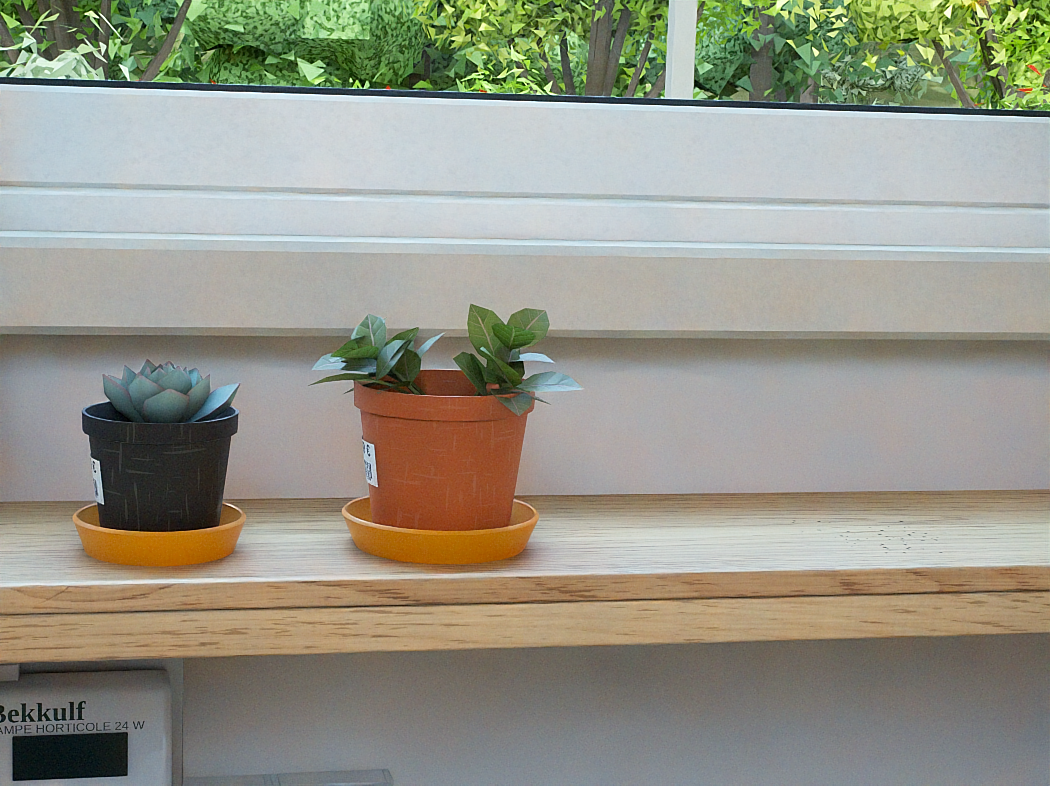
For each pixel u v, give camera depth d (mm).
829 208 1161
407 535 903
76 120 1107
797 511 1049
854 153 1206
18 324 1024
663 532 989
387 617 834
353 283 1058
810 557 947
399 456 910
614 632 857
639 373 1152
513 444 923
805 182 1202
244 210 1088
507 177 1163
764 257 1105
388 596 833
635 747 1188
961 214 1177
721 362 1161
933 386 1192
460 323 1073
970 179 1224
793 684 1203
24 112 1100
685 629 864
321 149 1138
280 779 1132
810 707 1208
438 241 1082
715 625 866
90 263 1027
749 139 1191
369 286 1060
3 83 1113
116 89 1111
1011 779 1245
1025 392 1205
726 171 1191
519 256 1074
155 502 888
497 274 1073
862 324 1123
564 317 1085
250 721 1135
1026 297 1141
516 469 934
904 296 1125
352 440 1122
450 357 1126
